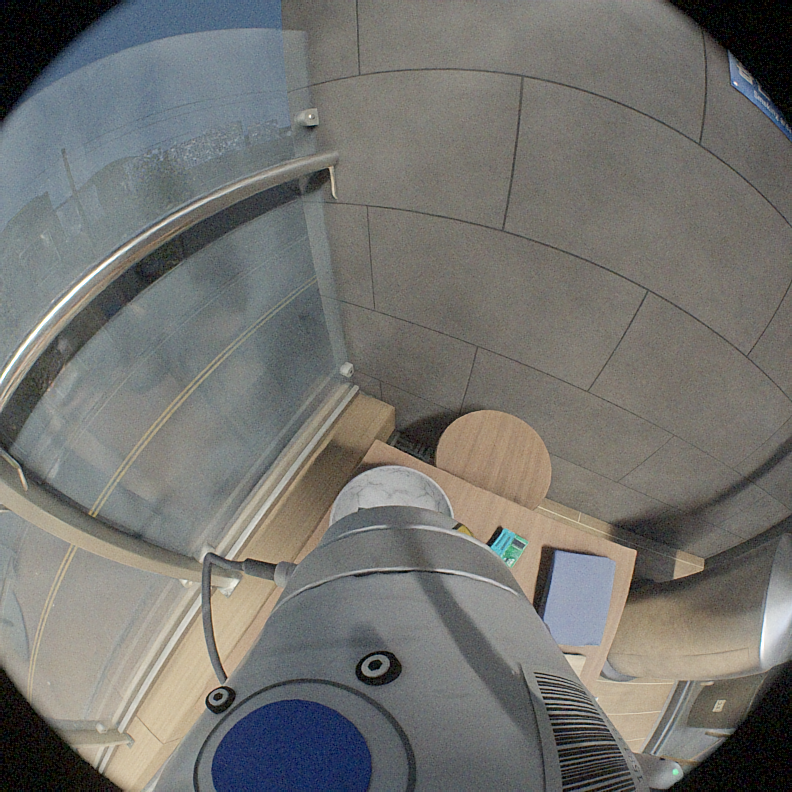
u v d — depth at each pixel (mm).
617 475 739
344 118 413
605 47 114
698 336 354
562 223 397
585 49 137
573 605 241
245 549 782
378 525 75
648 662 369
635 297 404
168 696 387
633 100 165
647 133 194
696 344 366
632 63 110
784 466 264
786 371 203
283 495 904
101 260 214
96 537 280
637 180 264
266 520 848
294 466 923
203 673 492
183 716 352
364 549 63
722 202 175
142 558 384
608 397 588
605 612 227
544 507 1019
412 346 829
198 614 616
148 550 424
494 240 492
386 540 66
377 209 559
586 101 215
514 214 434
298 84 365
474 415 762
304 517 860
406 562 56
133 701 288
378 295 750
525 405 762
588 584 254
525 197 399
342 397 1150
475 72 259
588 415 660
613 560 286
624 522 879
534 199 394
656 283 359
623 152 245
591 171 302
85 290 205
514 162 361
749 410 326
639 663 402
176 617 598
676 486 611
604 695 481
